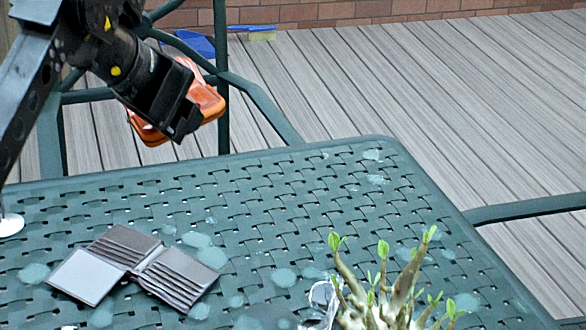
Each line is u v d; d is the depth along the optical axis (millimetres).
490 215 1496
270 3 3990
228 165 1430
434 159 3085
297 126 3218
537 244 2668
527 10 4583
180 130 862
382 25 4251
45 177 1473
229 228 1269
